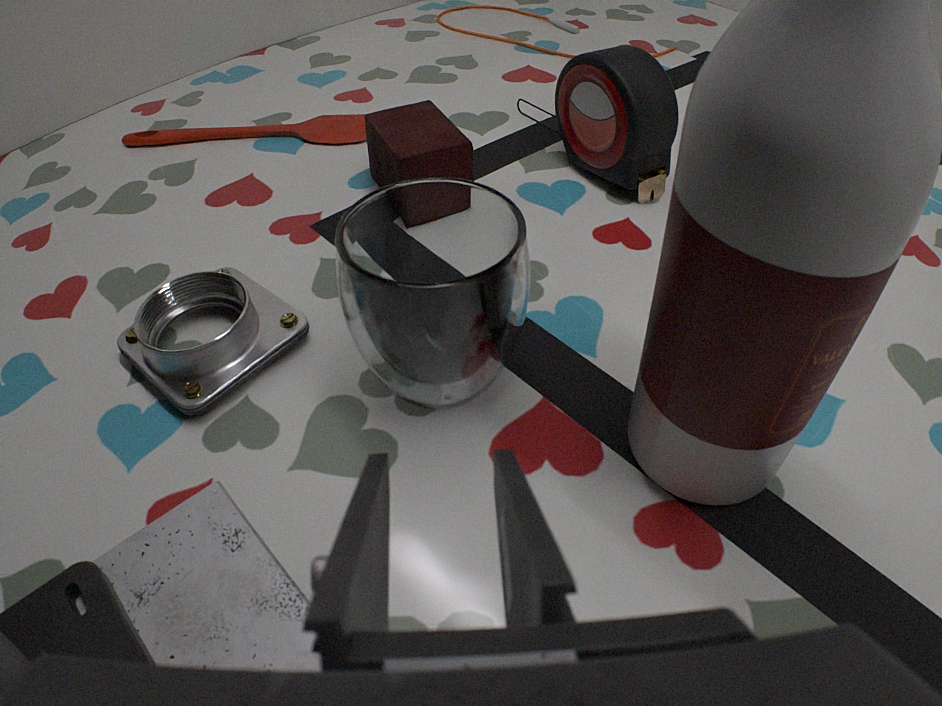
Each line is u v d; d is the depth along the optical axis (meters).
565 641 0.077
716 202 0.185
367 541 0.103
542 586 0.082
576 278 0.389
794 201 0.166
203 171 0.490
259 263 0.403
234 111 0.568
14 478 0.287
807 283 0.182
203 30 0.626
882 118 0.148
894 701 0.052
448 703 0.059
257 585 0.236
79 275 0.401
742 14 0.170
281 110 0.563
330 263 0.402
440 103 0.563
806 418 0.239
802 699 0.055
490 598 0.251
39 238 0.435
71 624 0.210
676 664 0.064
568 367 0.338
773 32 0.156
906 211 0.164
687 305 0.217
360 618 0.089
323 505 0.282
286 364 0.342
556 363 0.340
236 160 0.500
